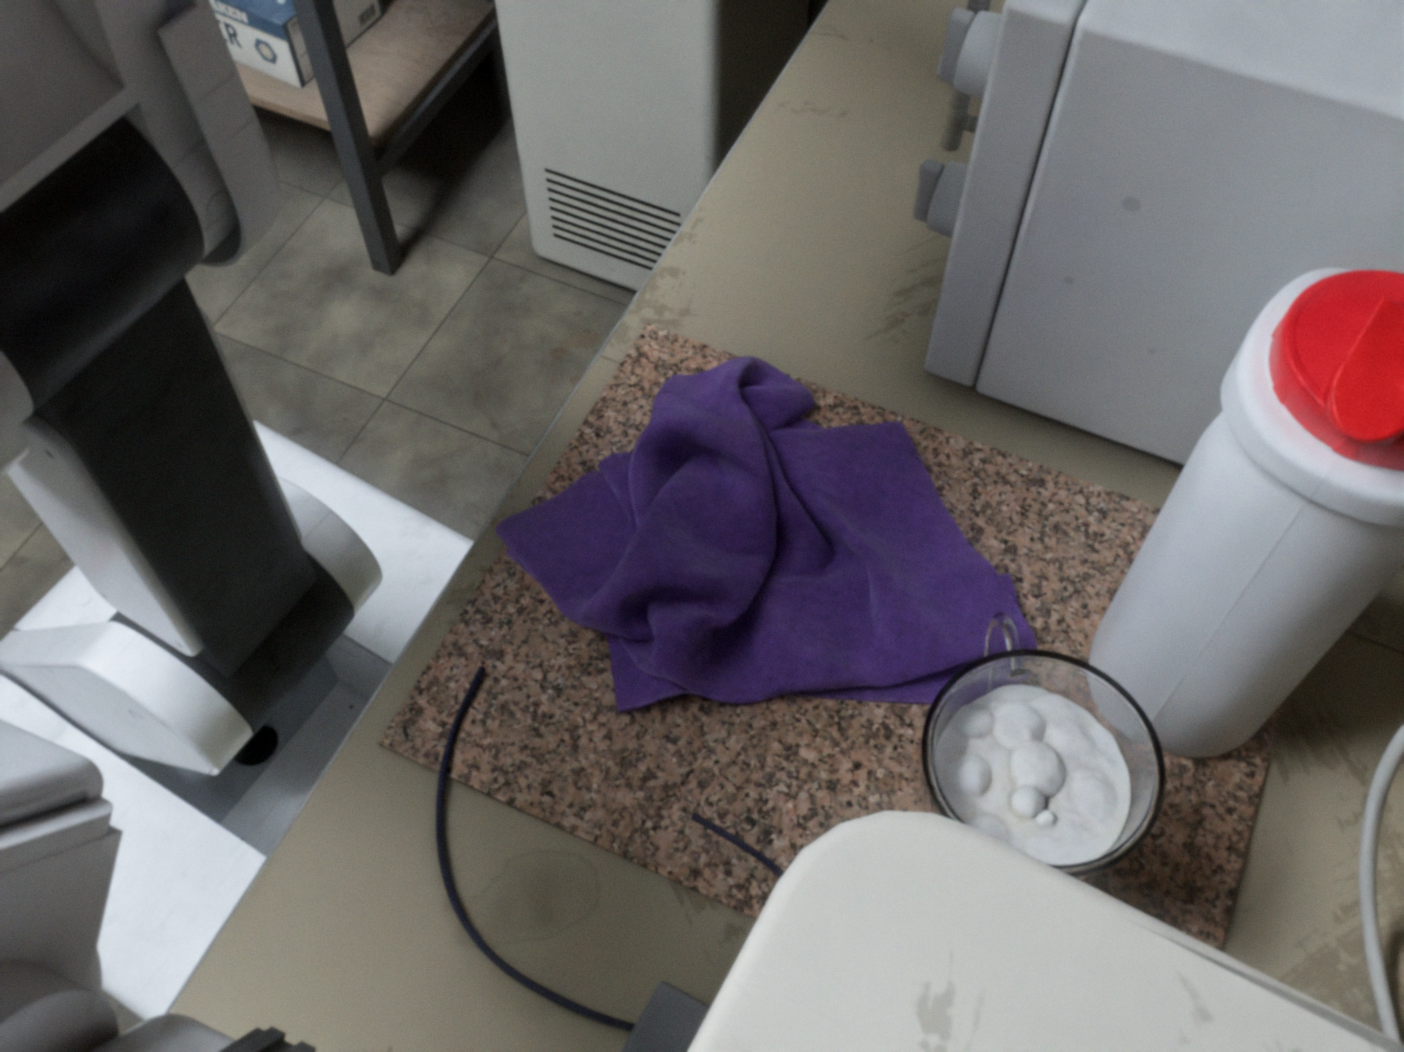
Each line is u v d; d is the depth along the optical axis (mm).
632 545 660
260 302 1987
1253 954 593
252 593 903
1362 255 567
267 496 862
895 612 660
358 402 1887
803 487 704
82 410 671
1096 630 677
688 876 608
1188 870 611
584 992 583
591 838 618
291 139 2178
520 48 1681
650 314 794
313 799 630
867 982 321
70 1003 238
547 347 1942
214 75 610
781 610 668
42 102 568
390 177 2131
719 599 653
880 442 726
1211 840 618
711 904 604
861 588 680
